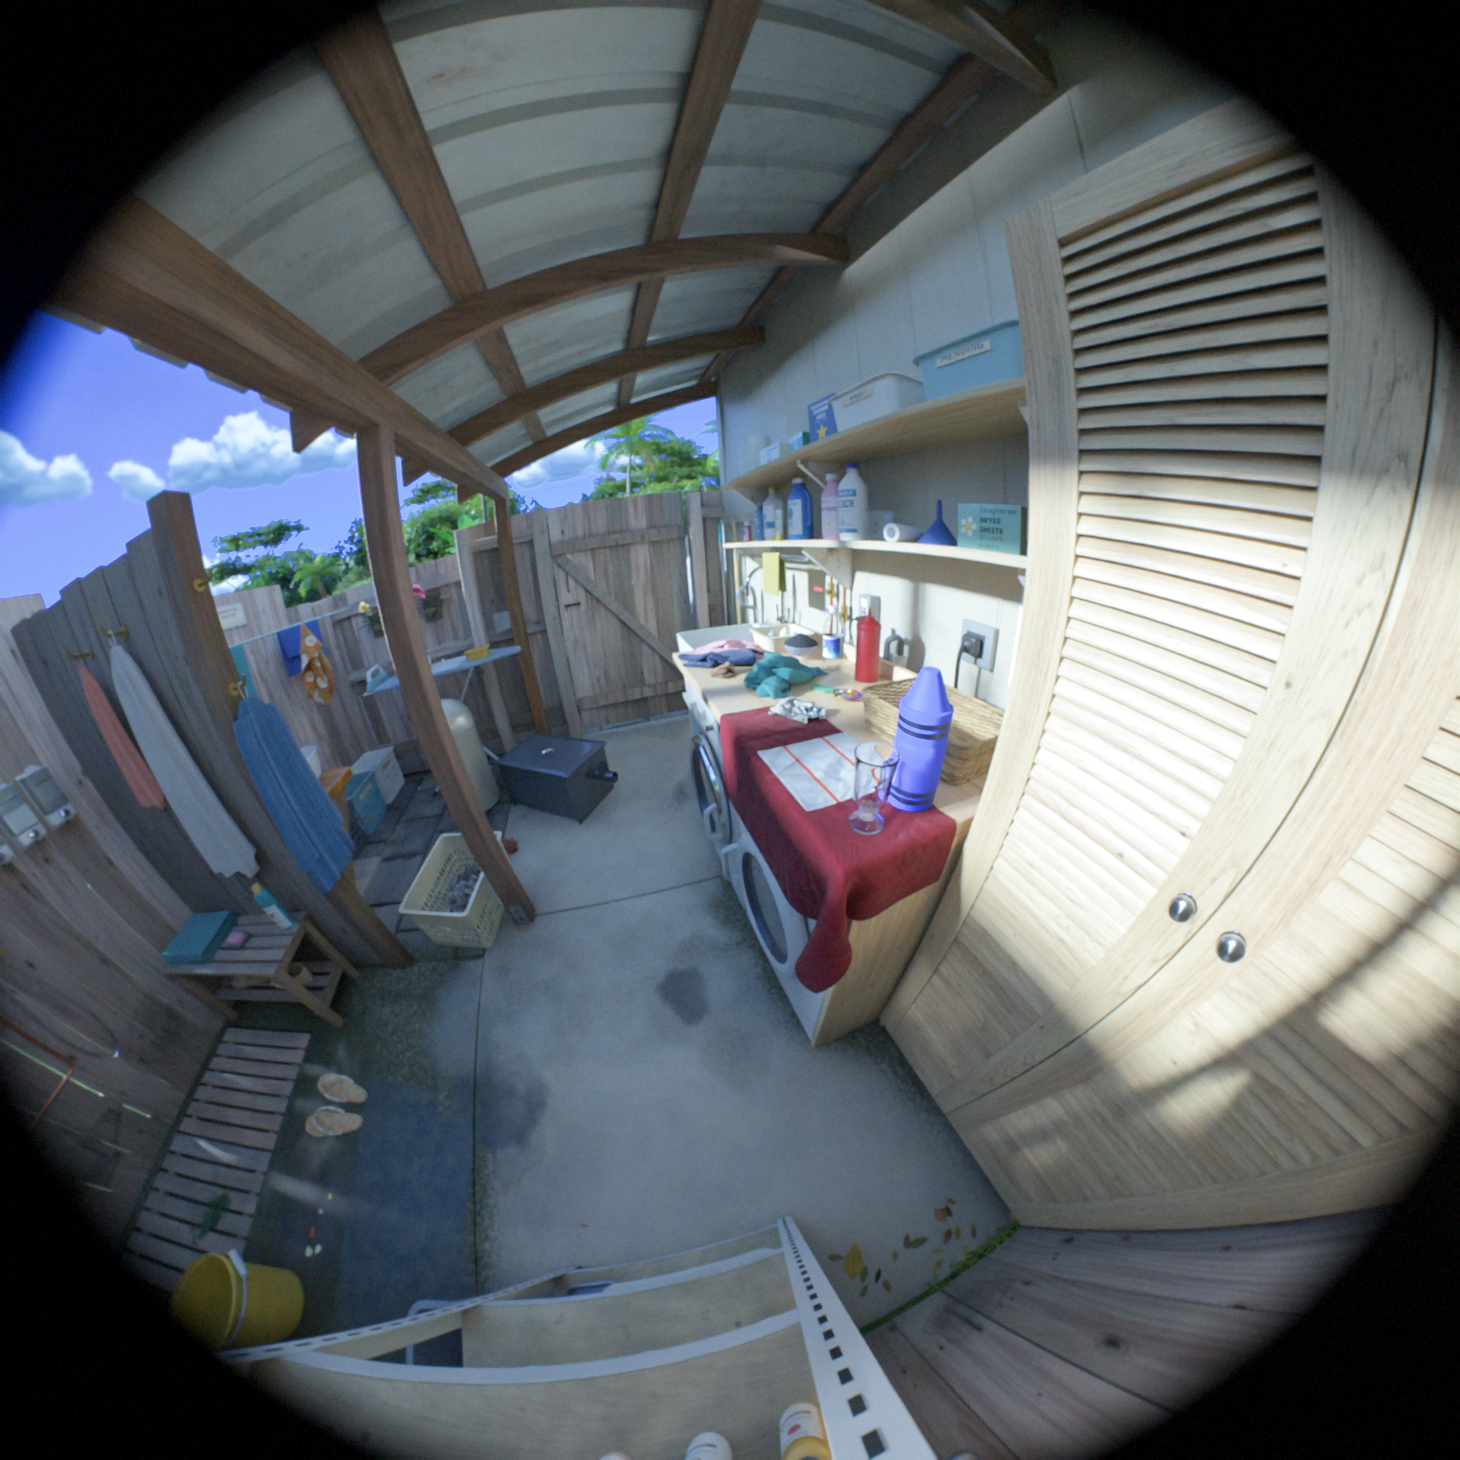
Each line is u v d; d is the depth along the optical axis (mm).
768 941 1083
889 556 1221
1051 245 139
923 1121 669
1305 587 96
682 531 2606
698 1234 444
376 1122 501
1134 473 219
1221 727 197
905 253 554
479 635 2333
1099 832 351
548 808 2105
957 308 548
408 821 2014
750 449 1605
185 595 346
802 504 1381
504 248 424
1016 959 483
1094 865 359
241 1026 531
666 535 2583
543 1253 343
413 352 532
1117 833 322
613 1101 790
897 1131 660
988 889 552
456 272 401
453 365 796
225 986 561
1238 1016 135
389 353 500
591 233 486
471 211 267
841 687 1169
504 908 1481
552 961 1260
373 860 1184
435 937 1209
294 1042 596
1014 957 488
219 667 473
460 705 1956
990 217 309
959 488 845
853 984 762
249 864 616
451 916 1129
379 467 621
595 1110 755
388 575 762
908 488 1026
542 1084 806
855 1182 547
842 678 1239
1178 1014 201
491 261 440
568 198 340
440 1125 584
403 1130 520
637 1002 1130
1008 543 632
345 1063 622
